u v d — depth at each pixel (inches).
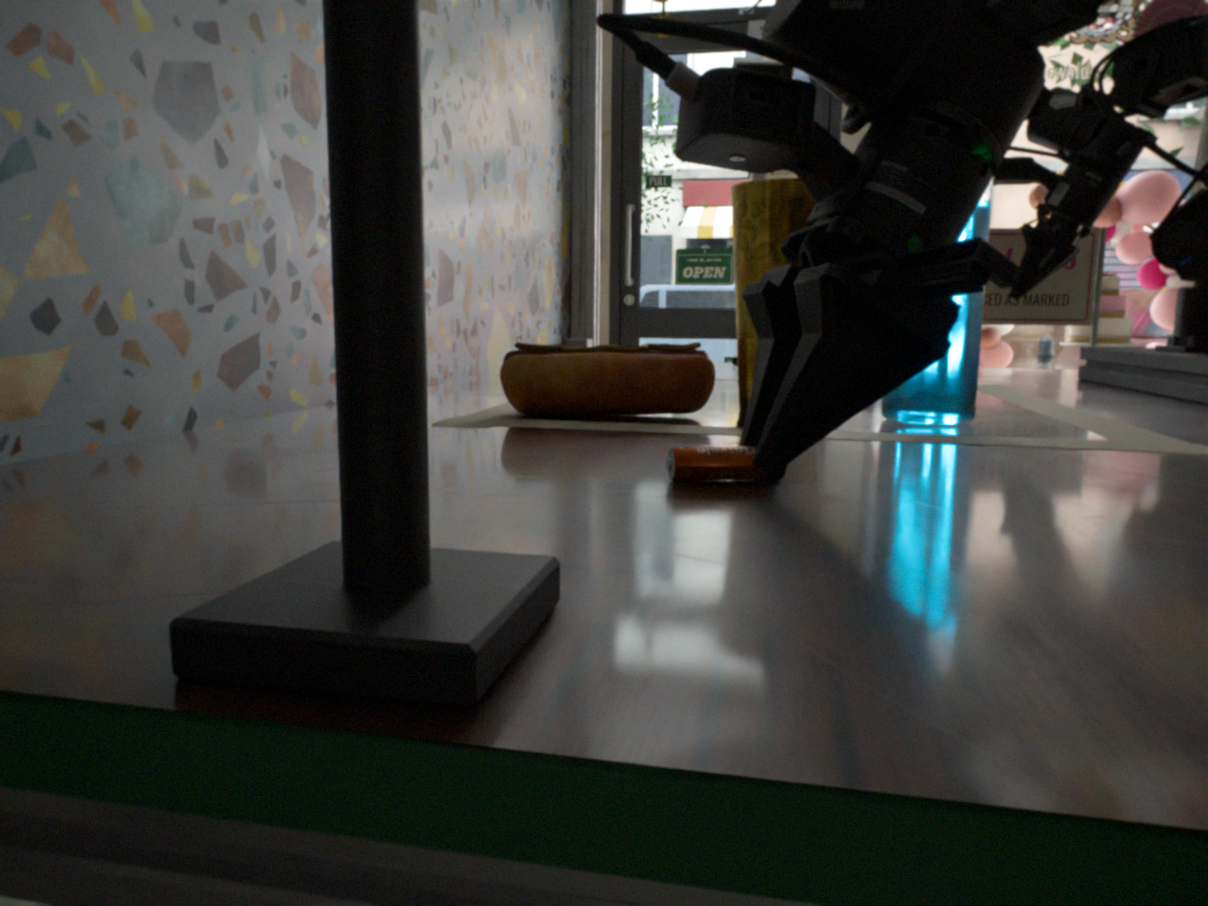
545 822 5.37
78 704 6.02
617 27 12.98
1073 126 36.07
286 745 5.68
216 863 6.70
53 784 6.14
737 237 20.84
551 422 22.11
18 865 6.83
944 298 13.00
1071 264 52.74
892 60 13.45
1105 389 35.42
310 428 20.55
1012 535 10.86
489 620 6.25
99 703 6.00
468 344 37.42
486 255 39.20
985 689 6.28
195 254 19.92
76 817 6.64
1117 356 36.95
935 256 12.50
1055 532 11.04
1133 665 6.75
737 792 5.08
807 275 13.29
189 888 6.51
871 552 9.99
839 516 11.82
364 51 6.17
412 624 6.16
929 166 13.54
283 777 5.72
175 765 5.89
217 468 15.05
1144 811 4.73
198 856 6.79
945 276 11.72
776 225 19.96
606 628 7.45
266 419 22.25
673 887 5.68
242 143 21.46
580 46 52.52
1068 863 4.74
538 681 6.35
